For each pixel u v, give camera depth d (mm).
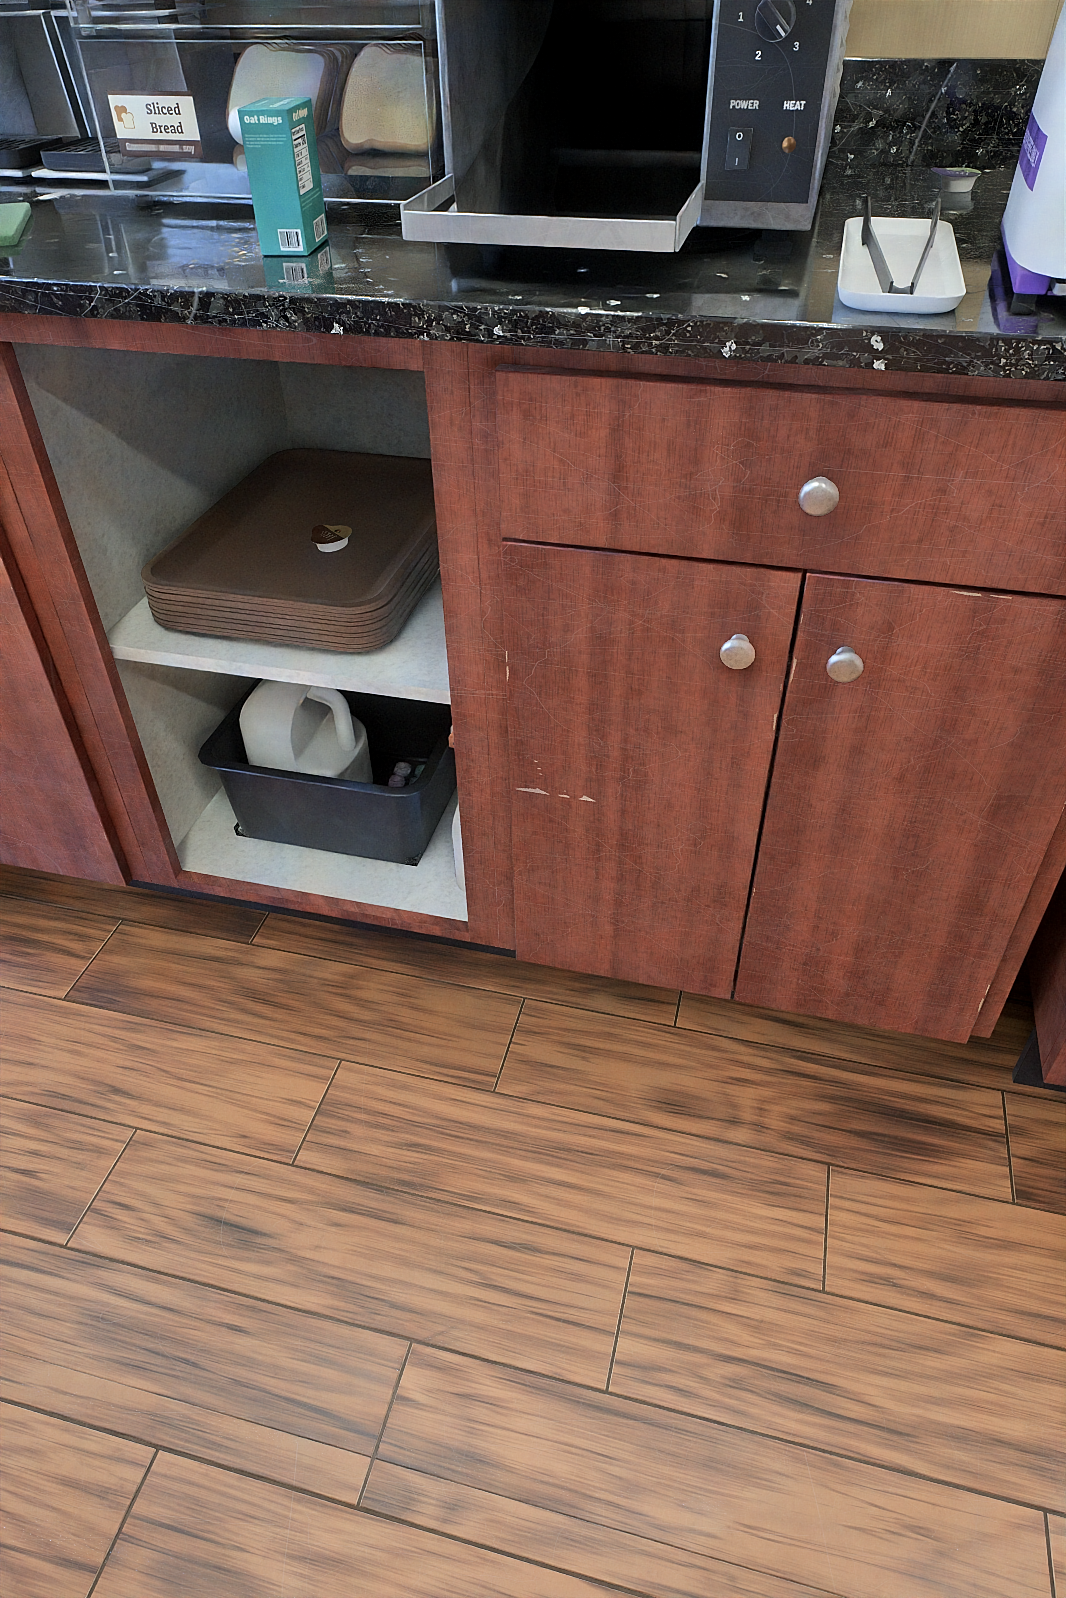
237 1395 1032
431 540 1264
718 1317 1082
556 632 994
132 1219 1174
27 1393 1037
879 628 908
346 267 879
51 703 1235
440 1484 971
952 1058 1321
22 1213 1181
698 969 1246
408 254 910
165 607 1199
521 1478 974
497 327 799
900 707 953
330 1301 1101
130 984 1434
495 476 929
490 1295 1103
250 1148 1240
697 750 1041
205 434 1386
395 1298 1102
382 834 1397
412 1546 934
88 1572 923
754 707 992
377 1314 1090
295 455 1473
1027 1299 1091
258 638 1192
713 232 924
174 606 1192
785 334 751
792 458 834
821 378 809
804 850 1088
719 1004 1392
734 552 898
